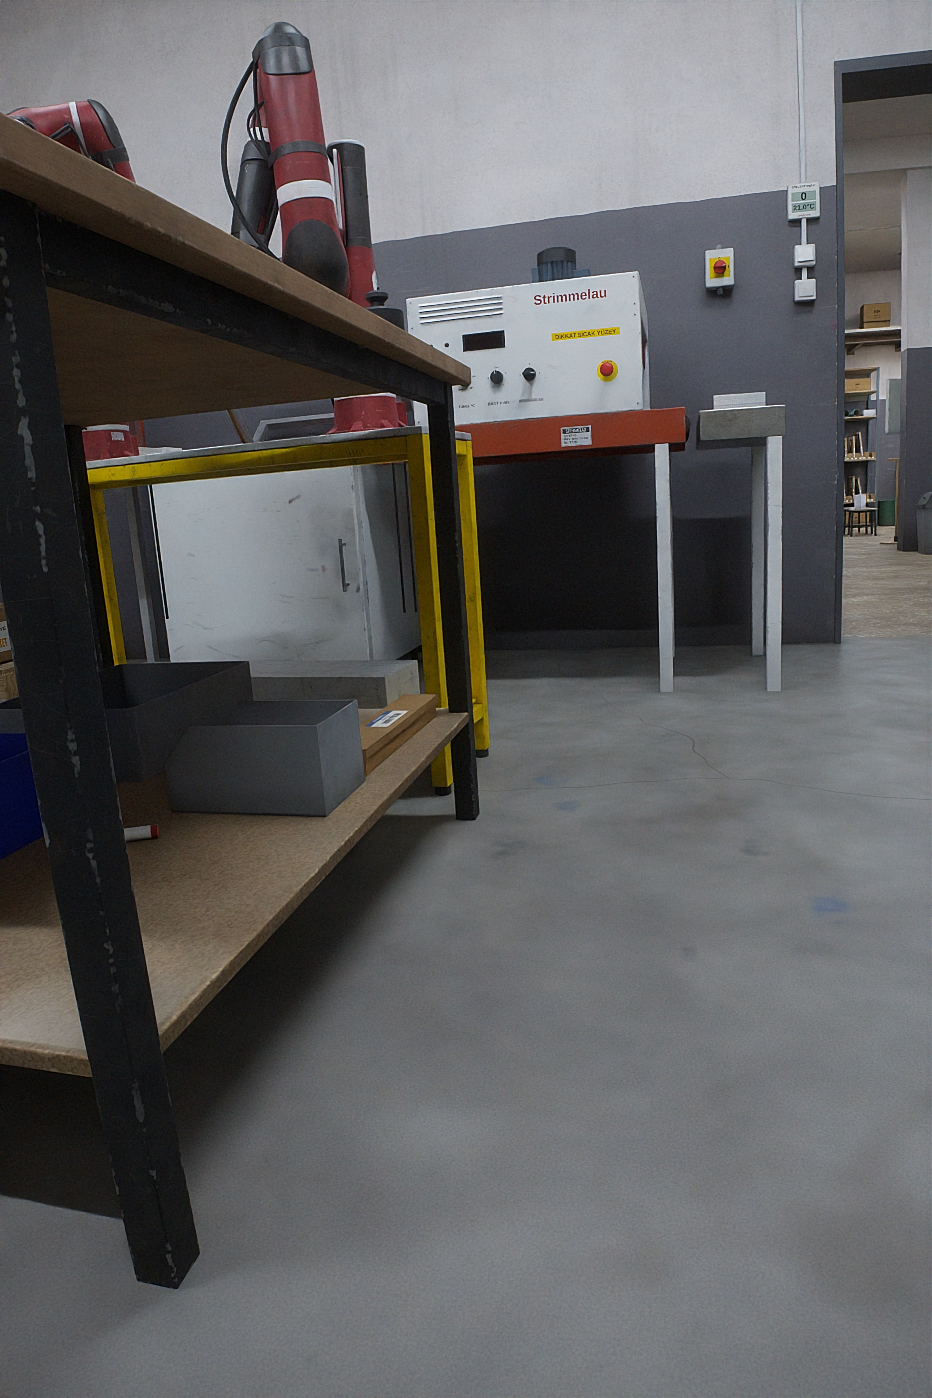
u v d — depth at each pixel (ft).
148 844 3.610
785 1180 2.529
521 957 3.940
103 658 6.108
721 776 6.220
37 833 3.724
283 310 3.025
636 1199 2.507
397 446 5.742
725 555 11.089
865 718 7.453
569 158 10.459
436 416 5.163
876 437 36.108
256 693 6.737
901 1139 2.646
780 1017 3.341
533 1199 2.537
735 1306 2.128
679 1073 3.061
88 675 1.998
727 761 6.549
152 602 13.203
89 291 2.086
